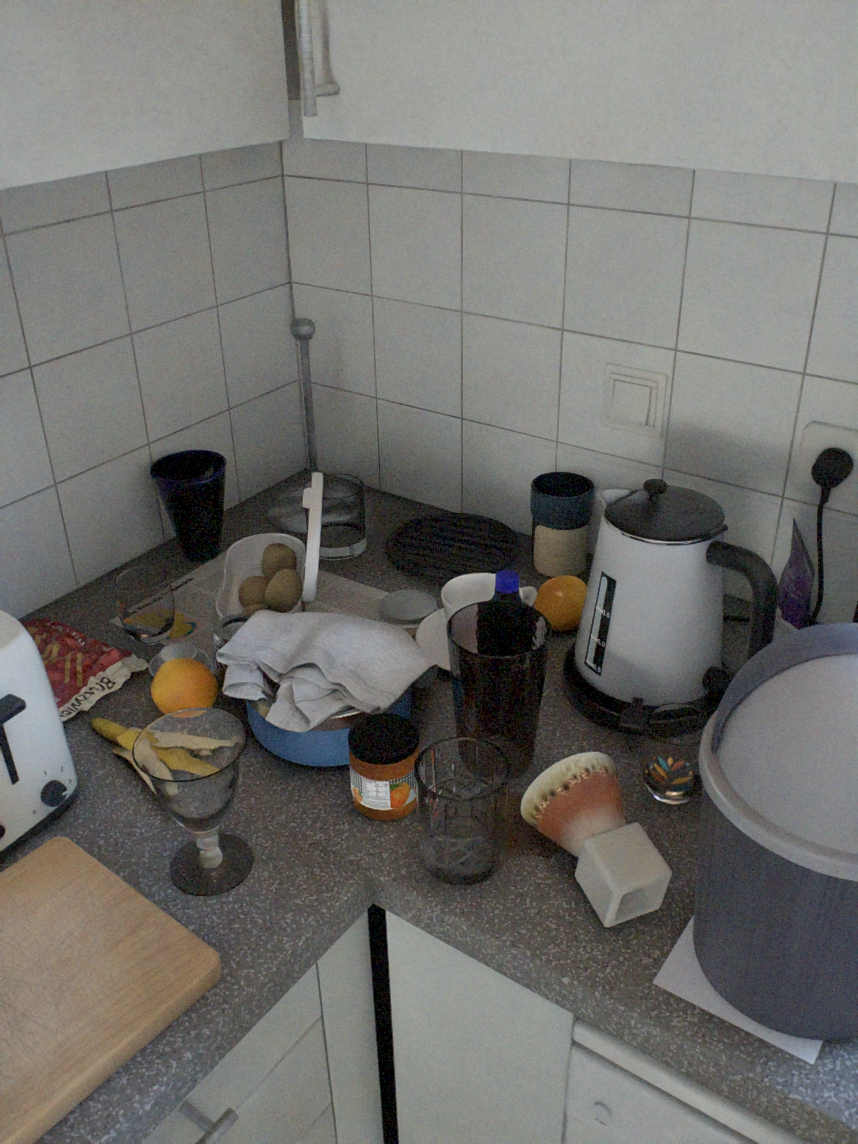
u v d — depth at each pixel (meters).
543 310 1.249
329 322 1.464
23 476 1.192
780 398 1.120
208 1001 0.767
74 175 0.774
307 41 0.852
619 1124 0.856
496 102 0.820
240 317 1.411
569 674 1.095
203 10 0.827
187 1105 0.806
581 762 0.863
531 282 1.243
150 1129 0.712
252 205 1.369
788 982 0.696
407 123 0.877
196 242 1.308
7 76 0.707
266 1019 0.880
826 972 0.678
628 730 1.031
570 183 1.159
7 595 1.220
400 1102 1.119
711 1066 0.725
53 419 1.204
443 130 0.859
